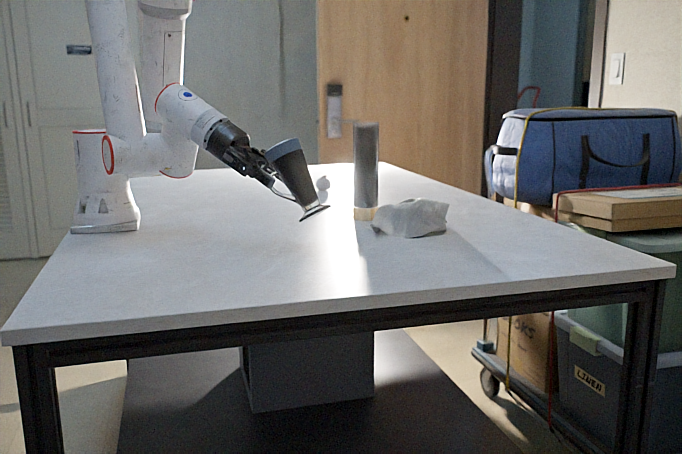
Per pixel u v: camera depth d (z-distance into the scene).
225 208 1.723
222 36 4.425
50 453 0.930
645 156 1.918
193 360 2.195
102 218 1.436
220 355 2.234
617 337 1.637
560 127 1.871
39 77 4.175
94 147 1.415
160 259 1.217
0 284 3.822
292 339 0.995
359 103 3.151
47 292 1.024
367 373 1.908
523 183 1.912
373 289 1.029
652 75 2.203
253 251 1.272
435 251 1.263
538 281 1.085
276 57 4.556
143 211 1.689
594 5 5.066
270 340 0.985
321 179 1.995
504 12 3.314
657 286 1.174
